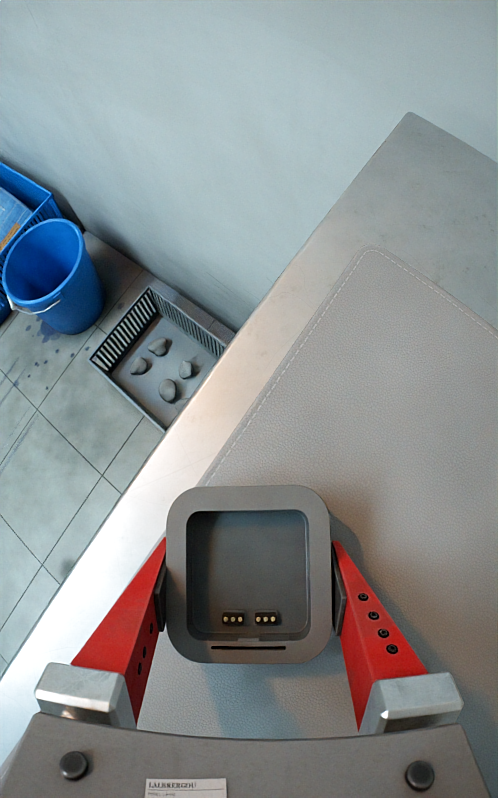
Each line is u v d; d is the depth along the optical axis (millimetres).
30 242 1029
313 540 142
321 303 197
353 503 173
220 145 508
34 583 1002
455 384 182
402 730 82
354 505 173
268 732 151
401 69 268
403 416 180
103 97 564
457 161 220
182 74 428
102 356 1146
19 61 597
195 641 137
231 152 507
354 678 110
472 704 146
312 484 176
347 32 268
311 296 202
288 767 68
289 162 456
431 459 175
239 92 404
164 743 72
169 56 411
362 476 175
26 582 1004
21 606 988
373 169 221
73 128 716
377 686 89
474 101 248
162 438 191
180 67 419
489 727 142
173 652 163
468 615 156
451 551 164
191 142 541
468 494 169
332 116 357
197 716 155
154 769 67
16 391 1145
